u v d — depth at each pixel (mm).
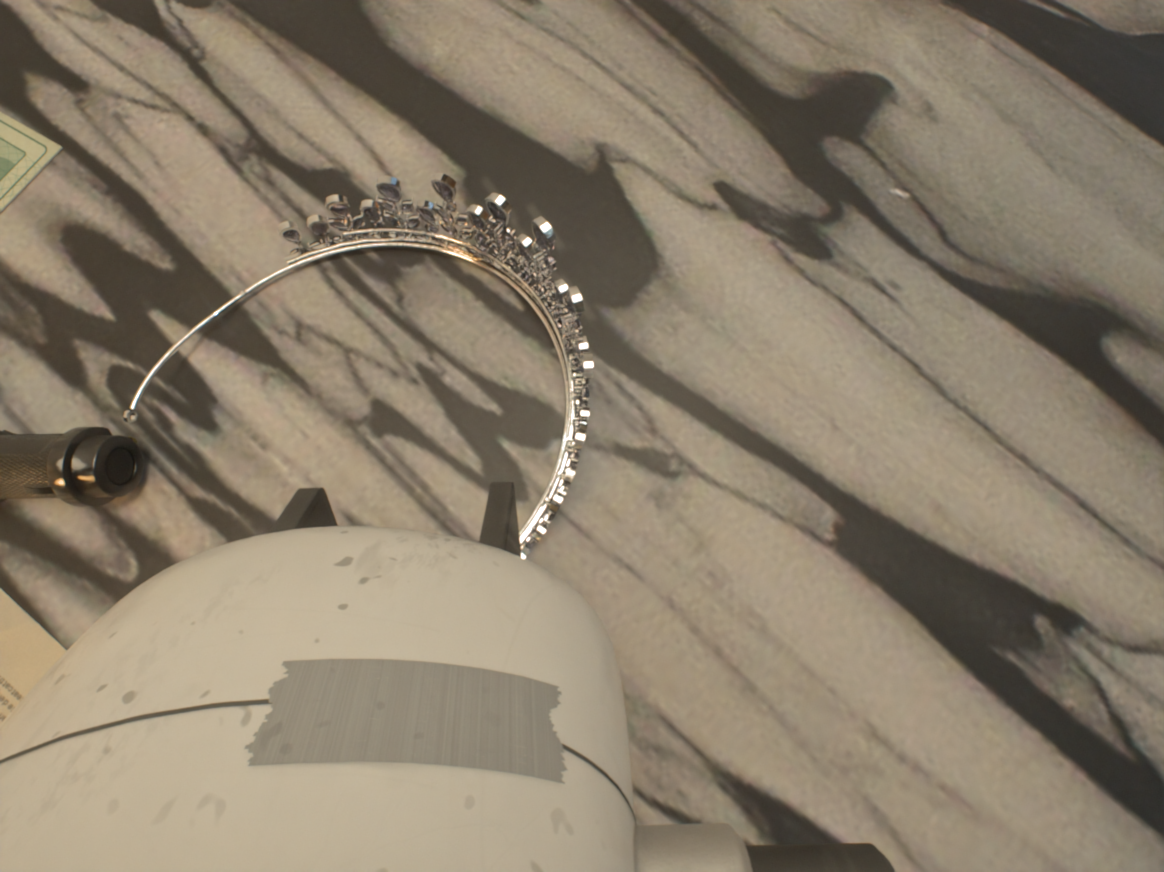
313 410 195
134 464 183
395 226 213
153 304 203
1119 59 241
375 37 233
